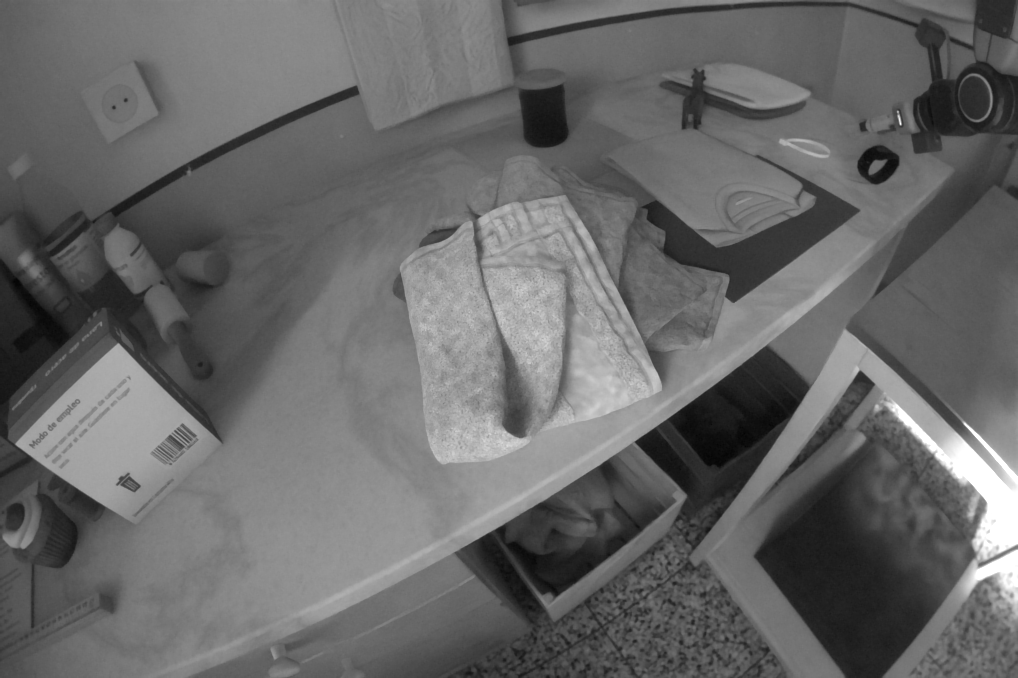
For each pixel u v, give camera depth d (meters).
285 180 0.647
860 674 0.580
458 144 0.695
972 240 0.399
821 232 0.440
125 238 0.446
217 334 0.474
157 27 0.405
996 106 0.193
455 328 0.354
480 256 0.374
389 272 0.495
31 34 0.303
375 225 0.567
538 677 0.882
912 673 0.664
